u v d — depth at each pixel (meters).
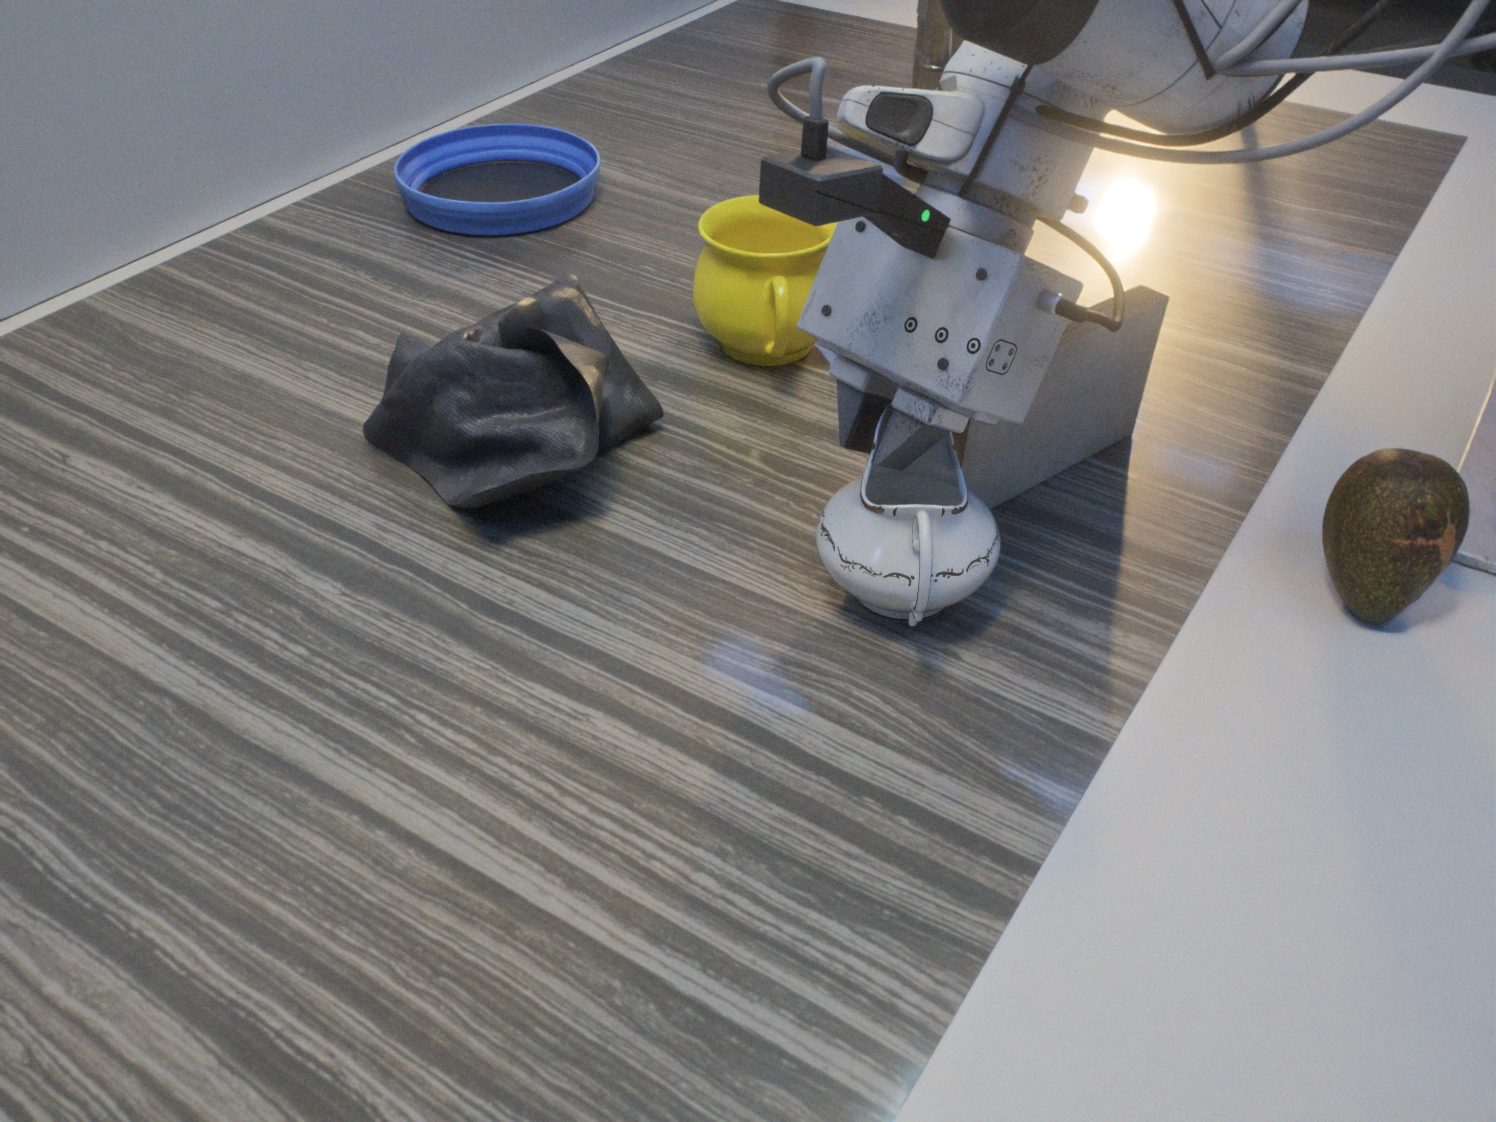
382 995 0.570
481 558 0.802
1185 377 0.972
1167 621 0.762
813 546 0.814
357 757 0.676
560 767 0.672
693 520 0.833
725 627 0.755
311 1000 0.568
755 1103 0.533
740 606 0.770
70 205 1.041
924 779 0.667
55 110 1.005
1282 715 0.705
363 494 0.852
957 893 0.613
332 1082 0.539
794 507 0.845
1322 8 2.517
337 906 0.605
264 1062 0.545
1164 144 0.629
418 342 0.873
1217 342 1.012
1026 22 0.549
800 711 0.704
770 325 0.936
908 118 0.672
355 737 0.687
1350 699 0.715
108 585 0.780
